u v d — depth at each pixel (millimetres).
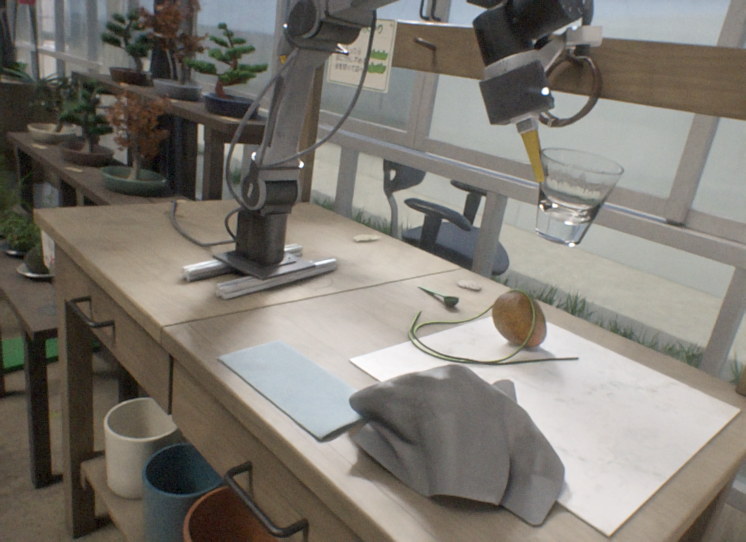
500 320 865
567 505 562
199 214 1317
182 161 2068
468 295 1080
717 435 735
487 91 598
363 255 1213
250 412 640
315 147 851
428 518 522
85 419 1334
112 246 1046
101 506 1530
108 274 926
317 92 1483
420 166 1673
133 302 851
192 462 1247
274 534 594
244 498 630
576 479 603
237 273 1012
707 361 1186
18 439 1723
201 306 866
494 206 1512
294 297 950
